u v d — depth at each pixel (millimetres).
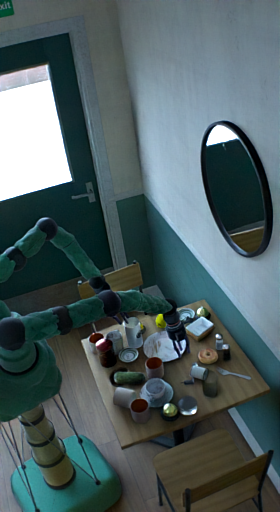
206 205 2270
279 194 1593
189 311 2559
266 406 2271
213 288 2526
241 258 2060
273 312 1907
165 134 2523
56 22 2561
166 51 2146
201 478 2080
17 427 2974
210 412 2035
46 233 2045
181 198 2591
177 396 2129
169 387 2155
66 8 2543
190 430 2768
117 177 3206
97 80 2823
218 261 2339
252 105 1577
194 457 2174
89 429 2909
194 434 2793
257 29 1393
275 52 1347
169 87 2255
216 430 2280
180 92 2145
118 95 2916
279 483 2370
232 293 2283
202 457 2168
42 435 2036
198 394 2123
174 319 2072
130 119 3024
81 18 2595
